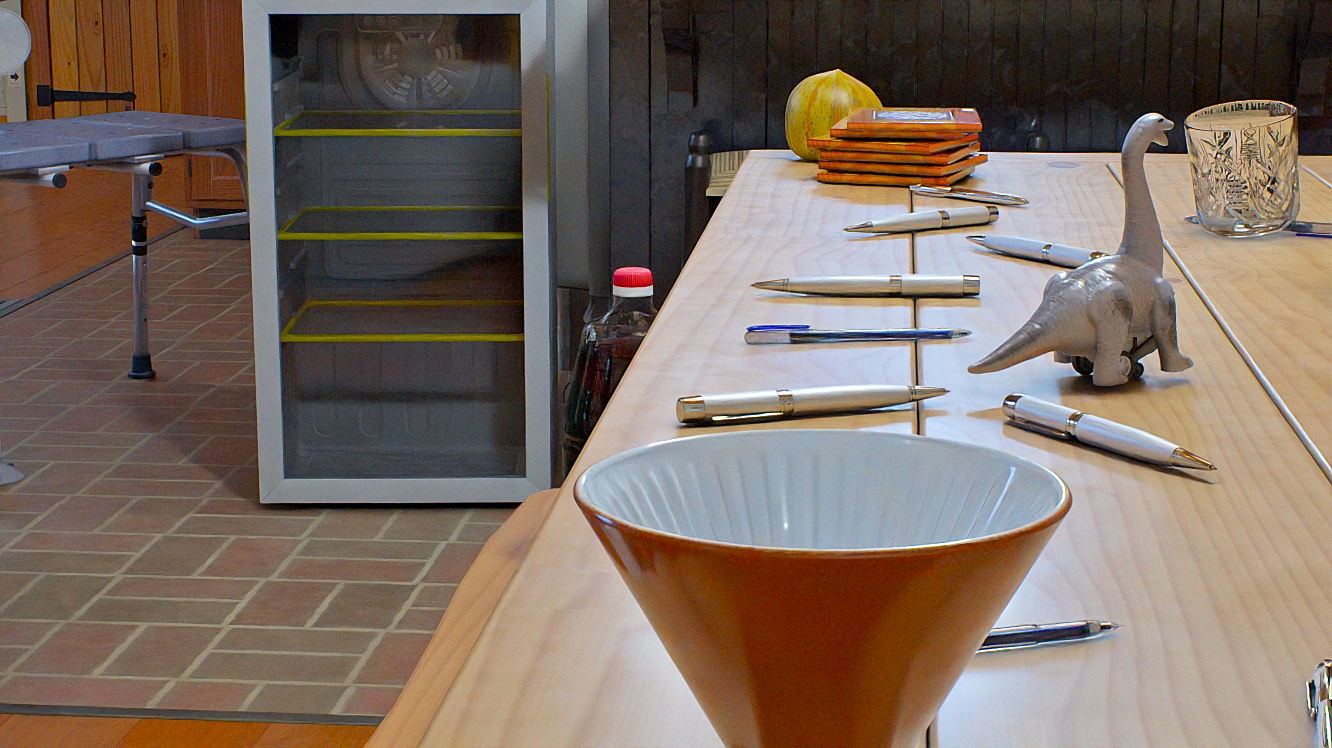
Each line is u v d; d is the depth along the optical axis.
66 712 3.005
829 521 0.715
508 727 0.774
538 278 3.890
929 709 0.640
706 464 0.709
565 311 4.631
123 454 4.358
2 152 4.149
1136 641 0.861
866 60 3.538
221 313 5.762
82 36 8.954
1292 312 1.510
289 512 3.961
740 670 0.618
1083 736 0.766
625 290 1.993
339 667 3.186
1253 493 1.067
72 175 8.415
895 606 0.600
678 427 1.195
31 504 4.011
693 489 0.703
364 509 3.980
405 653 3.243
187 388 4.919
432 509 3.980
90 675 3.154
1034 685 0.814
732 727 0.640
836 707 0.613
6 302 5.893
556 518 1.026
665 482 0.699
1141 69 3.499
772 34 3.539
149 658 3.222
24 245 6.821
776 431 0.720
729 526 0.705
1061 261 1.684
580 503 0.639
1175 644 0.858
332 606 3.452
